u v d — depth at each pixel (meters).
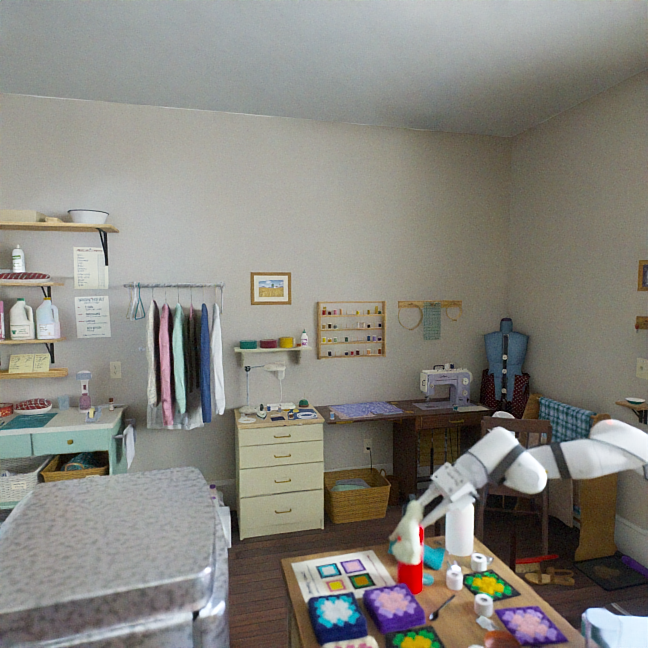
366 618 1.238
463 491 1.006
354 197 3.507
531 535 3.079
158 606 1.064
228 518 2.928
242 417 3.131
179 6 2.035
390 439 3.733
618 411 2.858
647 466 1.082
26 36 2.269
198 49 2.398
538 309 3.531
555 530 3.142
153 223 3.179
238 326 3.372
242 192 3.306
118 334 3.180
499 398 3.560
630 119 2.730
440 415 3.298
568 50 2.424
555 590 2.515
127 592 1.040
